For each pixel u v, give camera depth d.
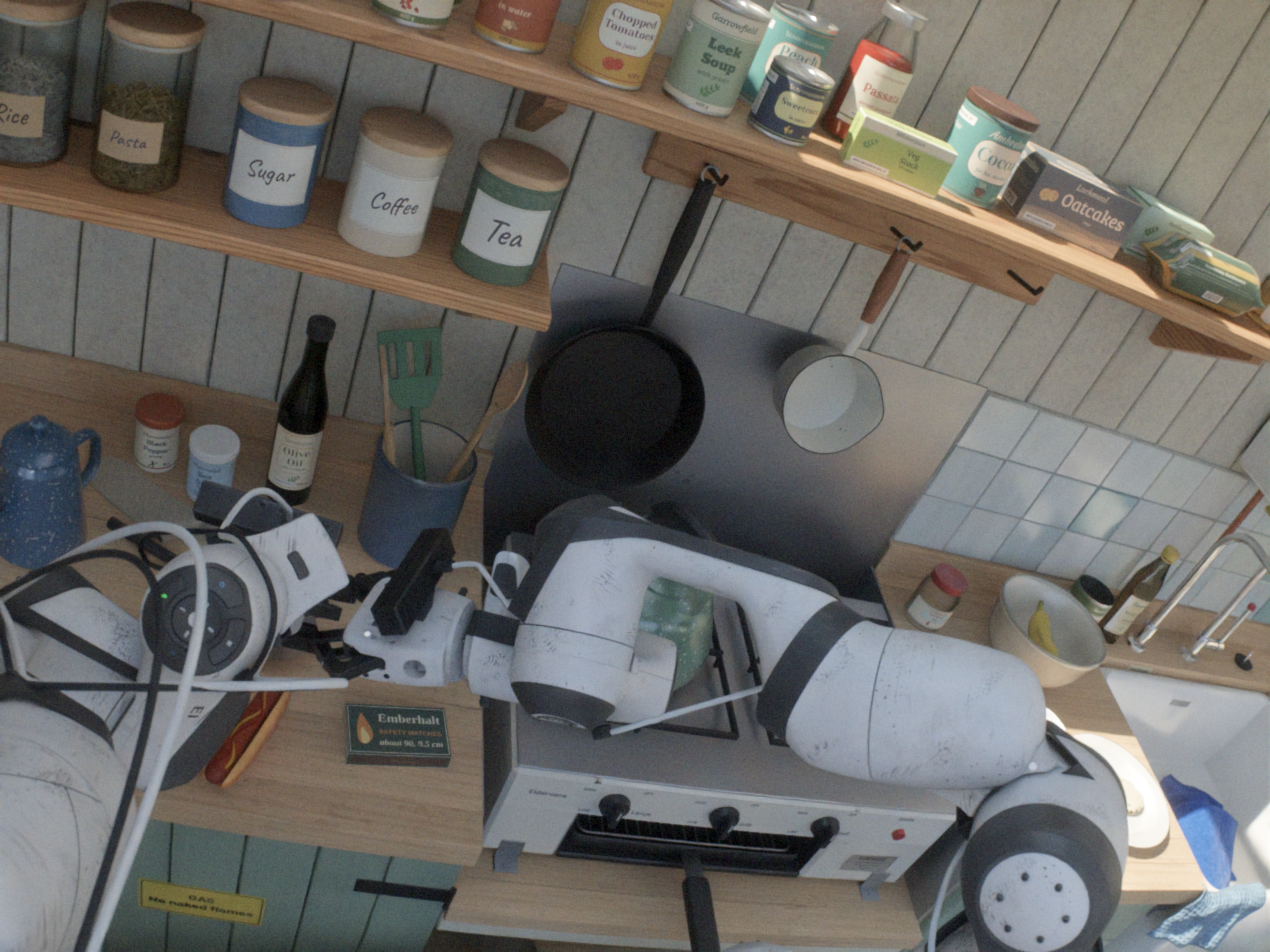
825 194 1.255
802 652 0.712
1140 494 1.668
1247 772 1.887
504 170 1.051
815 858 1.322
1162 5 1.143
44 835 0.373
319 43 1.090
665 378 1.397
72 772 0.422
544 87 0.940
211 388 1.356
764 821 1.240
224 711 0.660
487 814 1.193
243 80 1.105
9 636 0.509
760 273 1.341
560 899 1.215
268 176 1.018
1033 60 1.183
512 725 1.171
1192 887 1.371
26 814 0.372
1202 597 1.868
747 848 1.318
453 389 1.406
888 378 1.467
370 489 1.272
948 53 1.170
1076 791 0.637
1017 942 0.590
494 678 0.897
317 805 1.019
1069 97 1.217
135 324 1.284
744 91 1.097
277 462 1.284
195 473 1.245
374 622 0.920
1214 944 1.439
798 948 1.337
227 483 1.271
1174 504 1.693
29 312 1.250
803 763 1.273
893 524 1.652
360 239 1.080
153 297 1.263
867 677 0.685
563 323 1.355
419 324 1.336
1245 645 1.982
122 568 1.148
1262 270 1.409
